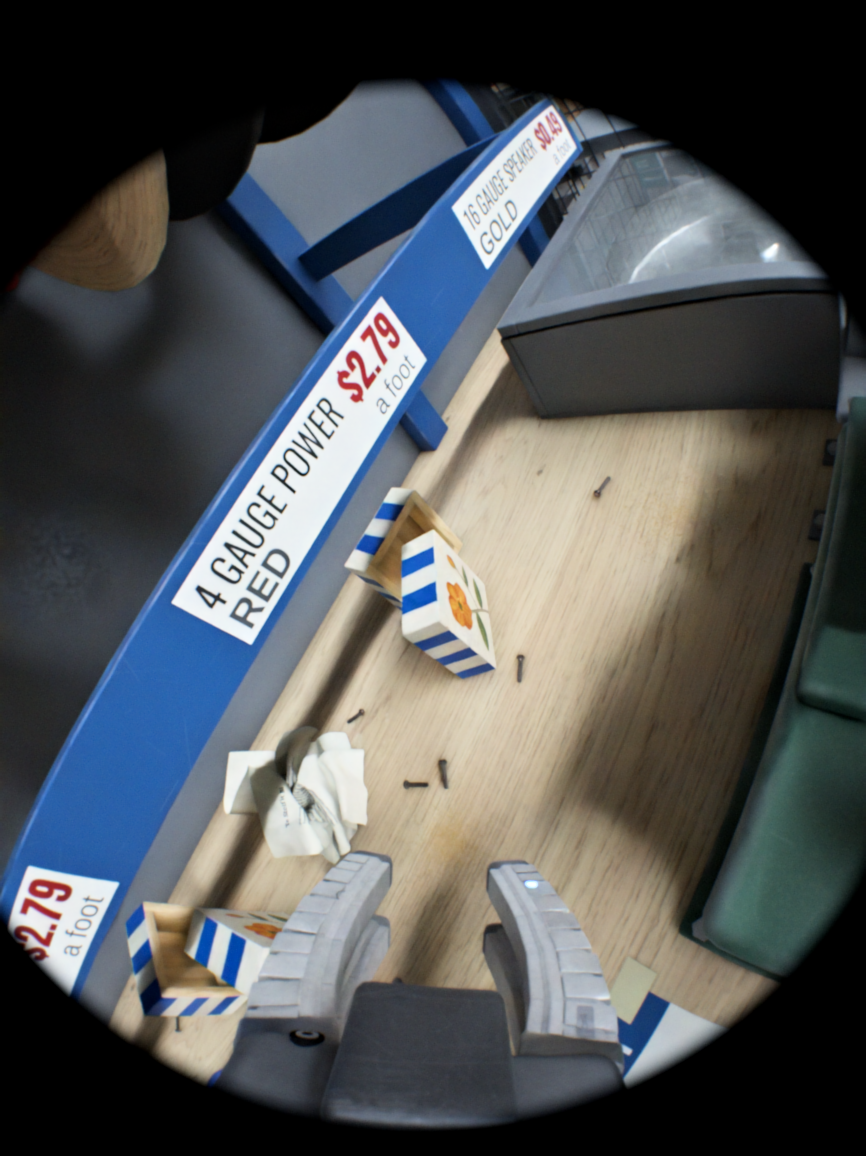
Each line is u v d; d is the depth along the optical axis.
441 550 0.366
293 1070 0.081
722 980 0.199
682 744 0.271
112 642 0.393
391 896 0.333
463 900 0.301
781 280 0.244
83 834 0.125
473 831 0.322
